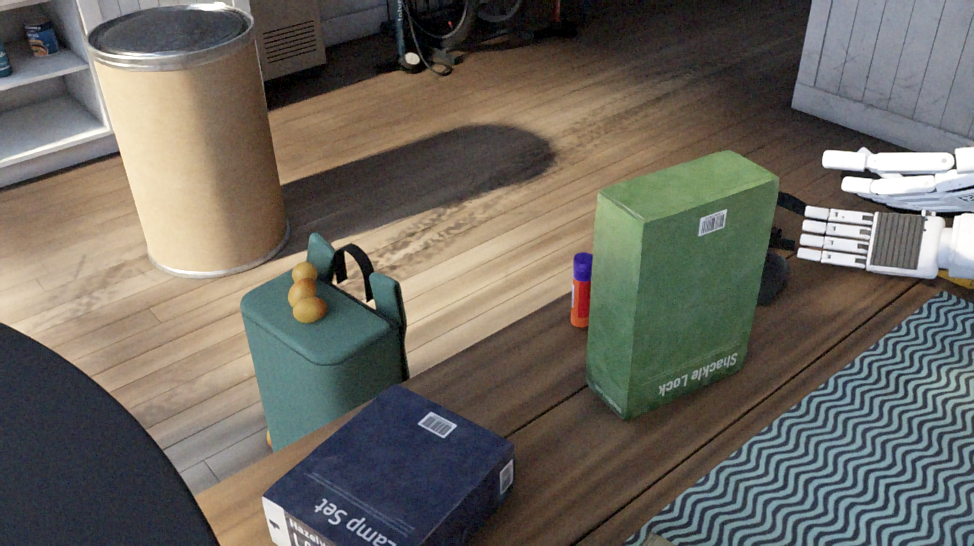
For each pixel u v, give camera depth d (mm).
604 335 947
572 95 3499
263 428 1985
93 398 423
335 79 3679
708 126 3241
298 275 1551
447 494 800
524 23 4219
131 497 372
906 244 1130
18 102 3223
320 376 1438
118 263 2552
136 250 2609
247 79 2291
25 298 2417
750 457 922
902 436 942
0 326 471
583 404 994
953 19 2789
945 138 2944
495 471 835
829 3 3082
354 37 4062
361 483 812
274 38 3484
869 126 3140
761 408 984
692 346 959
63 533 357
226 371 2148
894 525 846
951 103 2896
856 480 892
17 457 392
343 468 828
